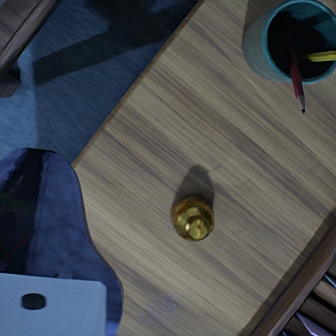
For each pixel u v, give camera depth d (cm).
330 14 45.6
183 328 59.2
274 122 56.5
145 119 55.3
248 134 56.4
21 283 13.4
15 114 124.3
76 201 23.4
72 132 126.2
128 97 54.8
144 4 122.9
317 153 57.4
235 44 54.9
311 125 56.8
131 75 125.3
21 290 13.0
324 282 55.9
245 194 57.4
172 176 56.4
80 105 125.4
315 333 52.0
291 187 57.7
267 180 57.4
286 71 55.1
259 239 58.3
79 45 123.2
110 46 123.8
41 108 124.7
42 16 100.9
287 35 50.8
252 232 58.1
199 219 51.8
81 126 126.1
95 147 55.3
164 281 58.1
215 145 56.3
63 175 23.3
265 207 57.8
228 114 55.9
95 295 13.0
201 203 54.2
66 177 23.4
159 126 55.5
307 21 51.2
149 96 55.0
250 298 59.3
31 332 11.0
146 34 124.1
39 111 124.7
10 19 100.4
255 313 59.7
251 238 58.2
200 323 59.3
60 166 23.4
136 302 58.3
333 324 56.8
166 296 58.4
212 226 54.1
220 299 59.0
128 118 55.1
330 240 56.7
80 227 23.3
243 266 58.6
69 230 22.7
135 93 54.8
